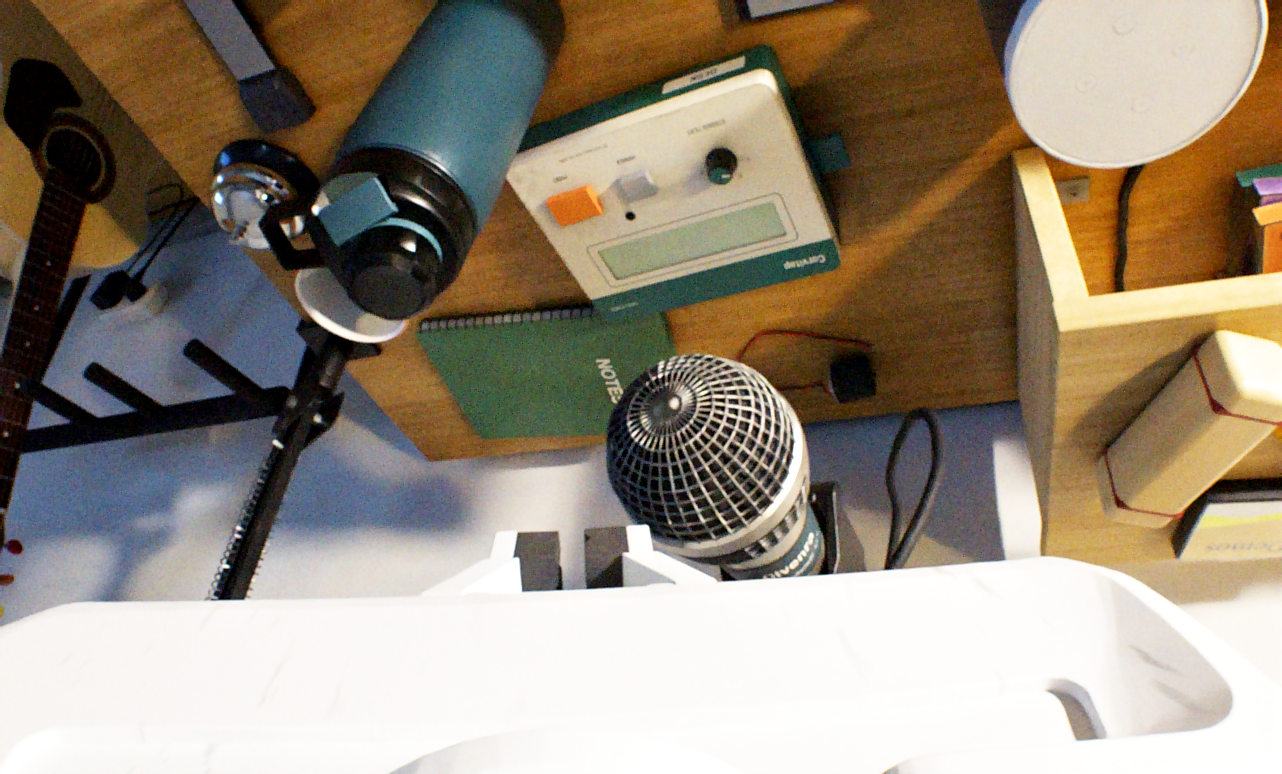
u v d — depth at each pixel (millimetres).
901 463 689
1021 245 499
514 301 643
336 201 311
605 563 174
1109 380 393
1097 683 107
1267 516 439
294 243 621
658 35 455
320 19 468
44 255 950
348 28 471
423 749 102
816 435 738
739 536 200
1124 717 99
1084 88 323
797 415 710
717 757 100
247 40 473
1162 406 384
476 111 353
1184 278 534
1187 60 306
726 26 445
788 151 451
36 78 958
